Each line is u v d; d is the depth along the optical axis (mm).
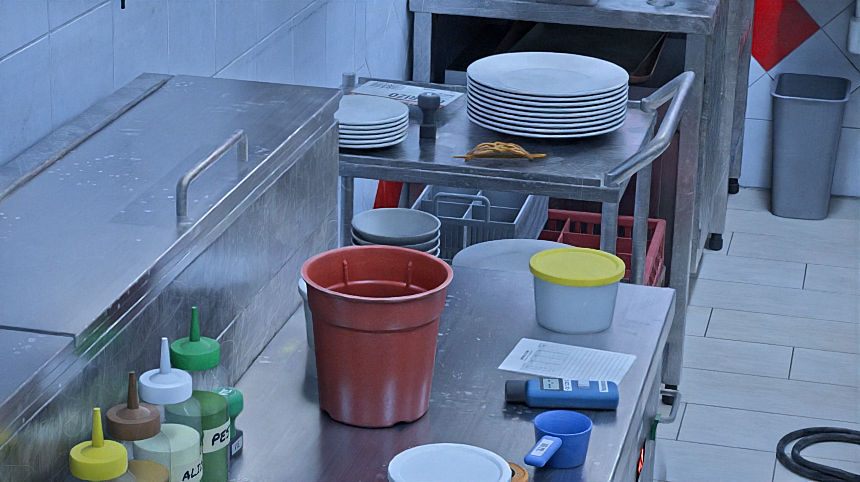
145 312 1929
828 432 4229
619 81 3262
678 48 4533
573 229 4342
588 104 3192
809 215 5579
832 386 4482
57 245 1965
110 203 2092
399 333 2088
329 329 2102
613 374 2287
